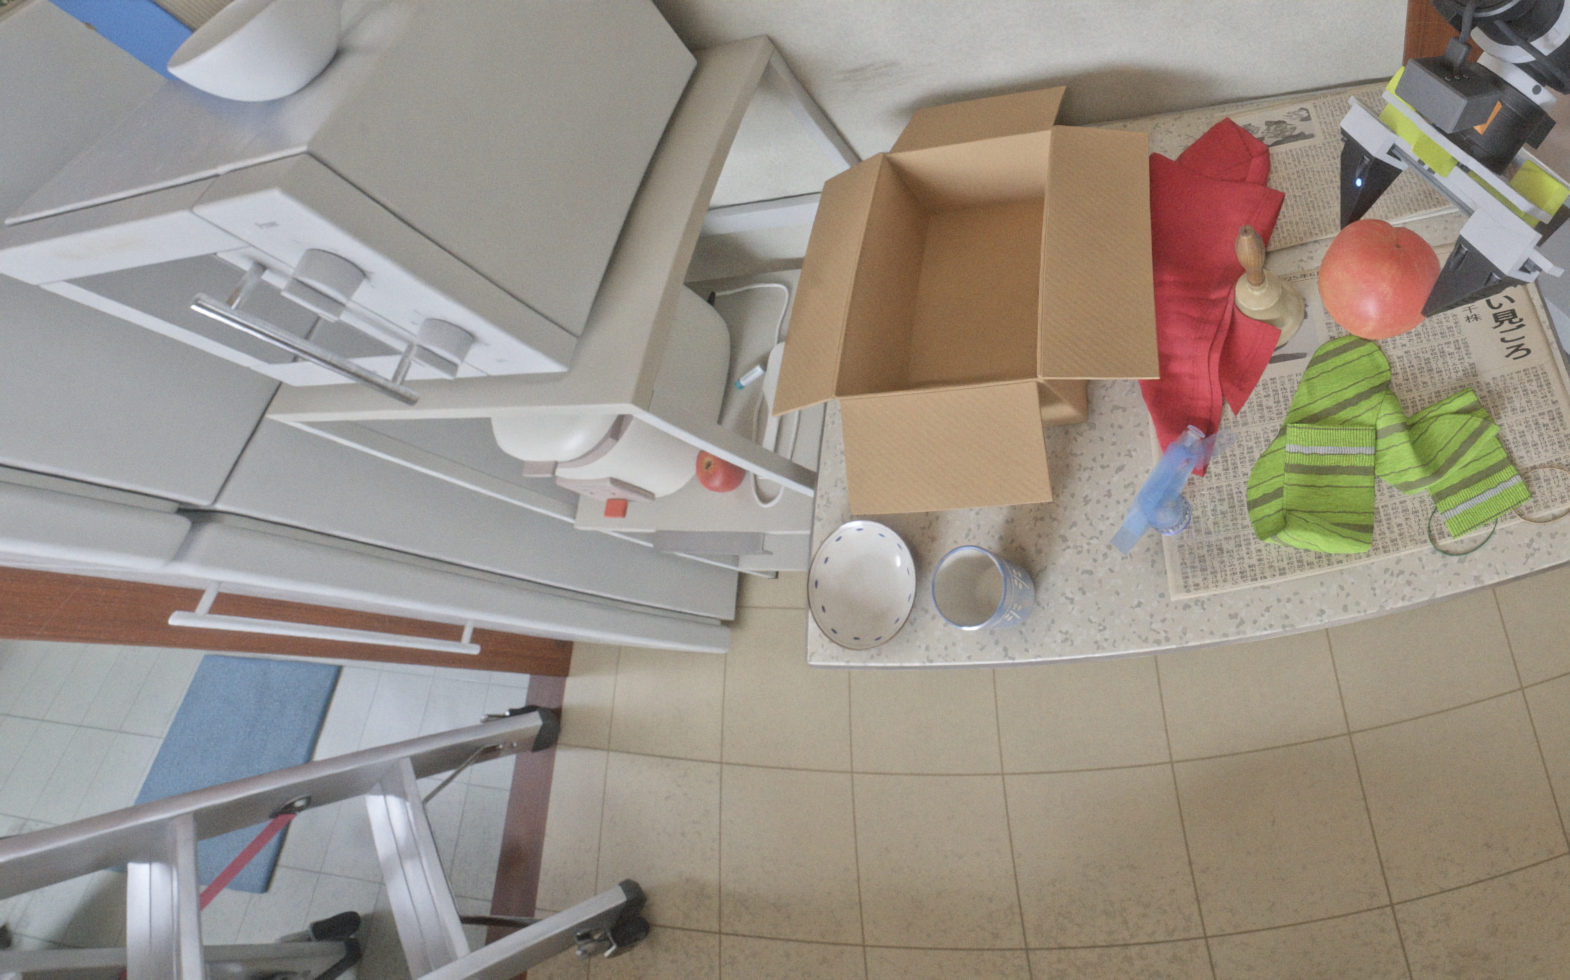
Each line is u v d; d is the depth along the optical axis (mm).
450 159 265
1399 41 877
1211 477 590
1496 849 820
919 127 689
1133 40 771
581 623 545
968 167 687
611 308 396
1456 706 976
